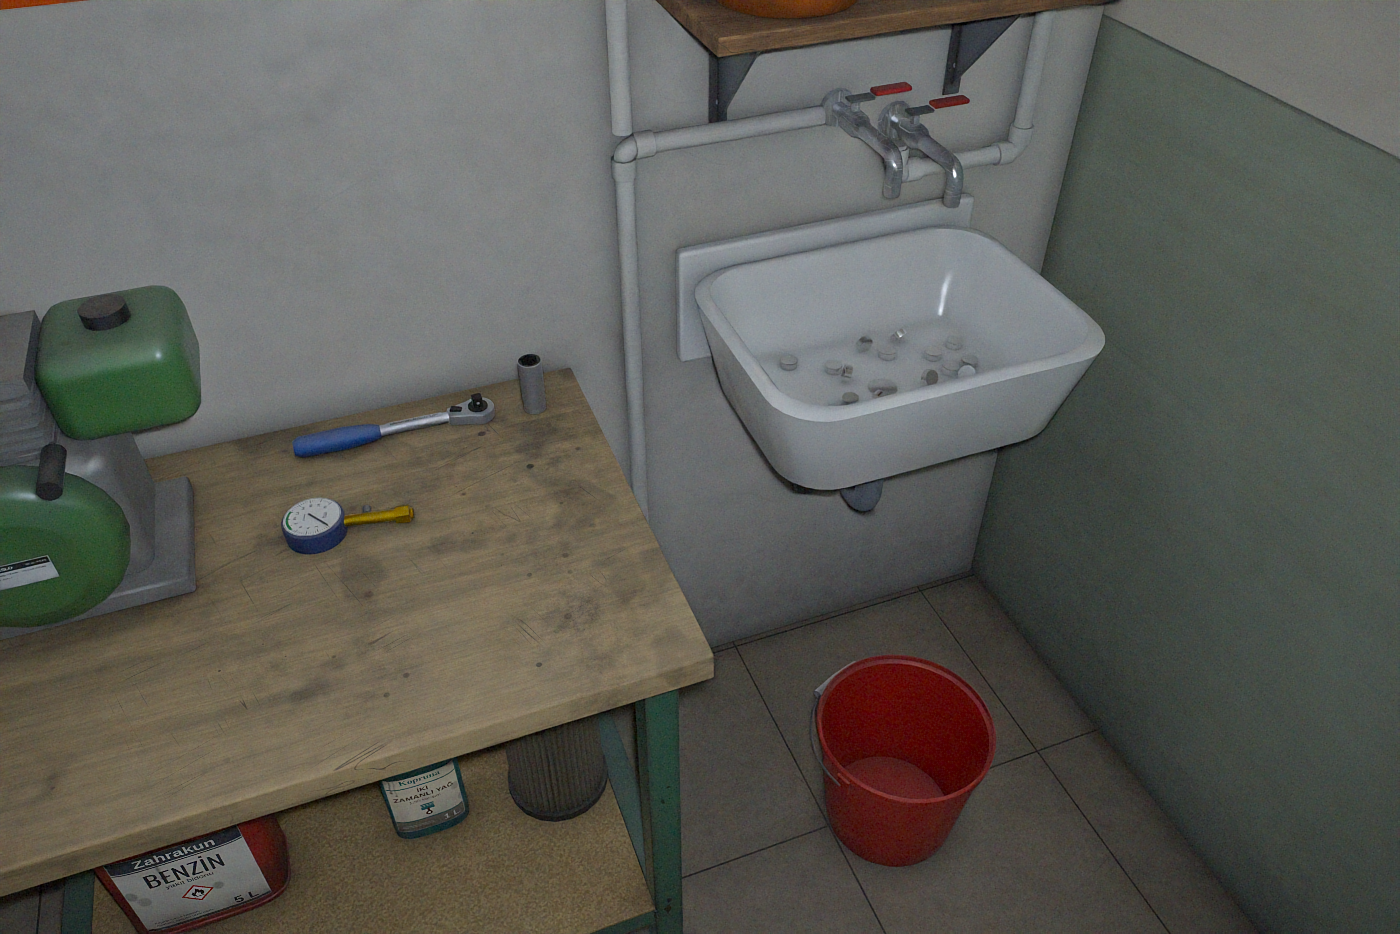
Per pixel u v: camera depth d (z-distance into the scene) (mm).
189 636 1123
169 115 1122
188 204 1184
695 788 1794
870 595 2102
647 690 1093
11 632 1117
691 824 1744
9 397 992
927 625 2063
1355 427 1235
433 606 1153
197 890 1375
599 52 1243
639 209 1389
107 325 1025
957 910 1631
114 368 1005
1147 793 1782
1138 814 1752
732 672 1979
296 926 1435
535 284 1403
